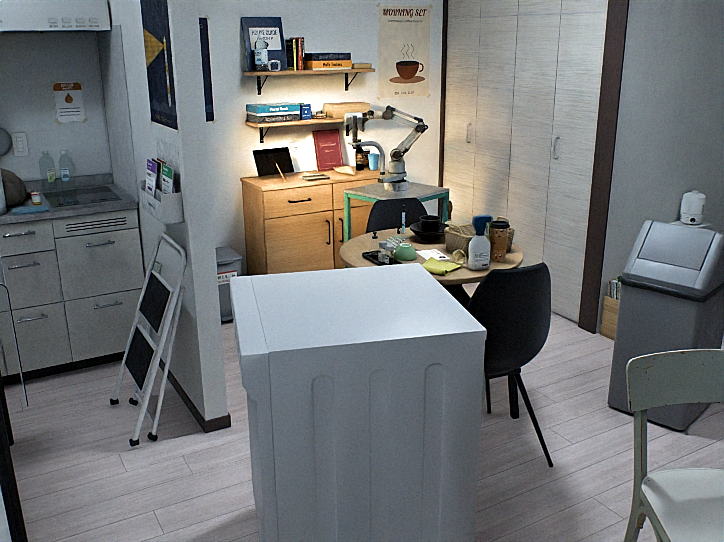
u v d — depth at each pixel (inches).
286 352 68.80
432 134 195.33
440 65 190.60
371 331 72.87
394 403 73.22
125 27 123.88
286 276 90.02
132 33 120.12
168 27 100.82
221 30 159.09
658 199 156.86
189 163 105.84
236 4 159.19
